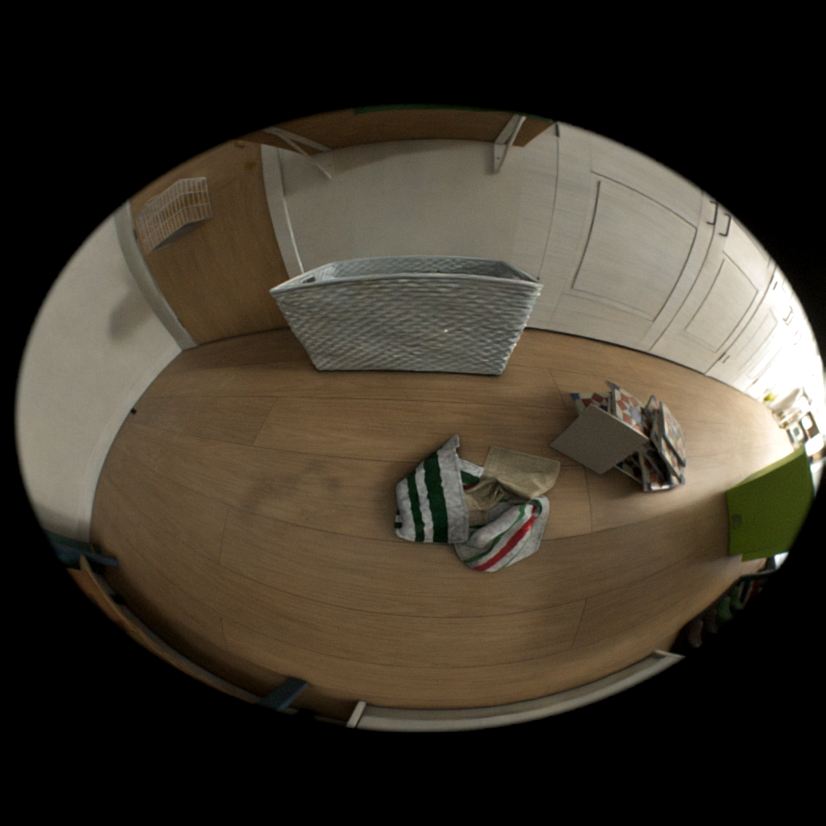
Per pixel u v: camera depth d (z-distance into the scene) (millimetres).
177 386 636
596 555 276
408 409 519
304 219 351
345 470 423
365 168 176
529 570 281
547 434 468
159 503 316
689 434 438
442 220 390
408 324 440
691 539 218
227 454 438
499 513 356
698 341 527
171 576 177
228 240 346
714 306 297
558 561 284
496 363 541
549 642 144
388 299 375
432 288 346
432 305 388
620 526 308
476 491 383
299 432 481
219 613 152
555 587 246
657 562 217
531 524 307
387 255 528
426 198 309
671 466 273
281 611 206
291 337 773
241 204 203
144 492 324
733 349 406
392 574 290
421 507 351
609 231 278
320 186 226
